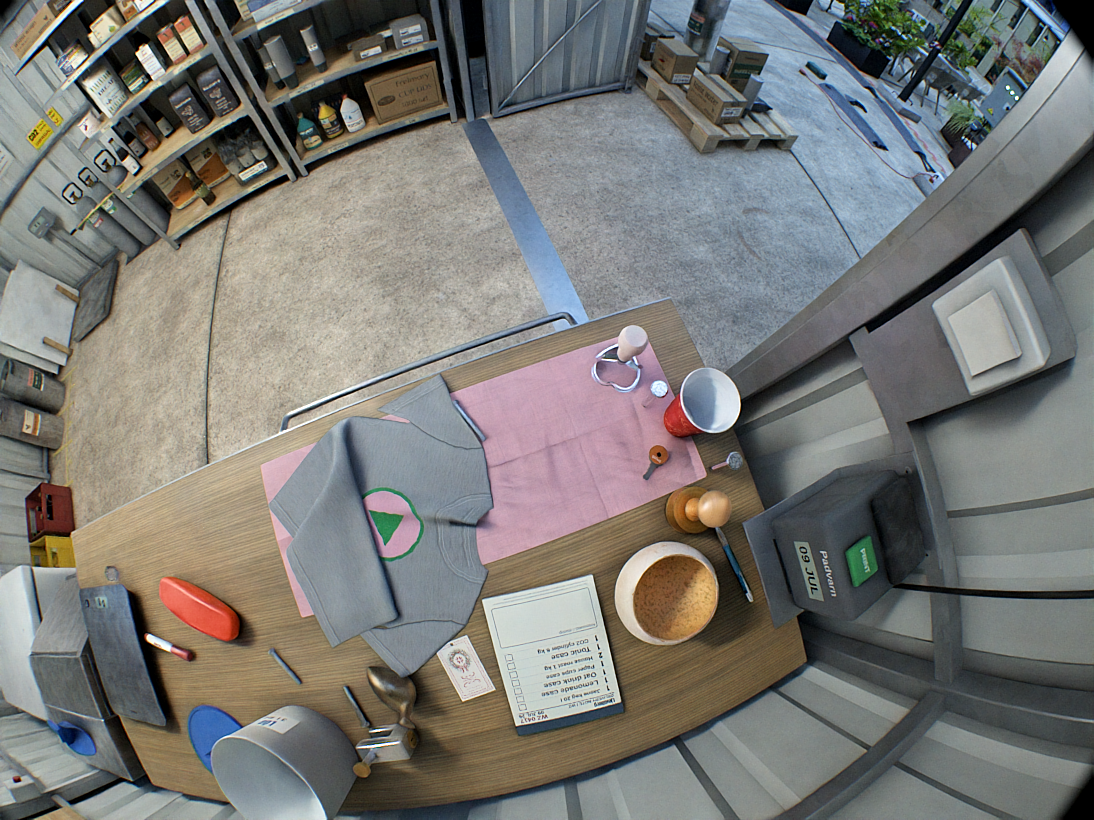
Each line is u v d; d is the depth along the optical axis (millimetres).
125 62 710
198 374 1524
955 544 266
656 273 1624
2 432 911
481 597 492
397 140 1849
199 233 1745
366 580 487
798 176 1832
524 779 424
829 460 463
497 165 1773
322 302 1596
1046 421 134
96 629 410
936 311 194
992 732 118
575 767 429
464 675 465
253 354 1542
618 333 578
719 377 455
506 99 1771
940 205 234
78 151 738
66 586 611
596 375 551
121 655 404
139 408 1485
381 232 1682
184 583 460
